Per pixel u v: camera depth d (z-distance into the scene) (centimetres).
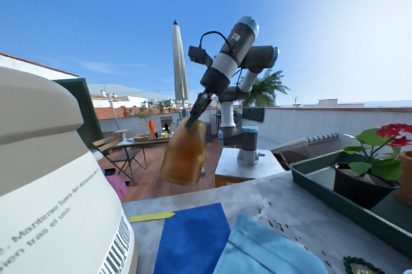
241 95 48.8
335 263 13.3
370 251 13.9
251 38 20.7
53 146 7.6
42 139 6.9
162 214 23.3
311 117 124.9
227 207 24.7
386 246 14.1
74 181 8.5
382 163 17.0
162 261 15.3
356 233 16.3
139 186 141.2
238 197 27.3
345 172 22.2
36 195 5.9
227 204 25.5
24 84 5.8
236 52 21.1
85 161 10.1
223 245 17.1
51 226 6.1
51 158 7.2
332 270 12.7
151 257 15.8
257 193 28.0
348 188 20.5
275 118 186.3
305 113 131.8
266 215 21.7
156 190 133.1
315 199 23.9
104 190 11.9
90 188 9.9
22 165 5.6
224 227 20.1
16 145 5.5
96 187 10.7
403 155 19.8
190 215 23.1
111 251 10.1
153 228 20.5
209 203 26.2
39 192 6.0
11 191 5.0
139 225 21.1
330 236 16.5
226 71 22.6
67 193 7.6
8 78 5.2
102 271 8.6
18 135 5.5
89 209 9.1
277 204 24.0
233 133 49.5
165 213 23.5
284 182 30.8
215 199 27.3
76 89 205.4
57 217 6.5
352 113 88.2
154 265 14.9
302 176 26.1
